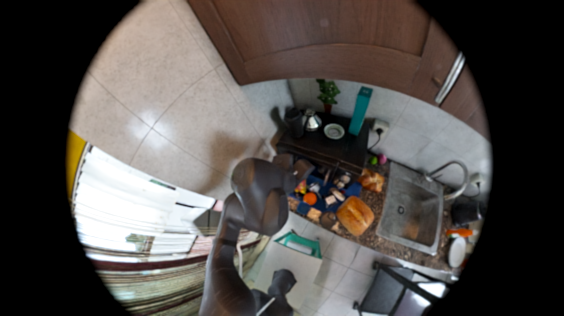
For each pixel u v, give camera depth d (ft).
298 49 0.466
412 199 1.538
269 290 1.192
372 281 1.844
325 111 1.936
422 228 1.053
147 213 2.474
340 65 0.439
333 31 0.297
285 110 2.030
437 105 0.201
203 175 1.103
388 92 0.916
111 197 1.226
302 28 0.346
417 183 1.289
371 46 0.255
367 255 2.731
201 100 0.802
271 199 0.649
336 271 2.846
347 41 0.310
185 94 0.655
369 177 1.631
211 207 6.046
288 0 0.211
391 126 1.265
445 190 0.841
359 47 0.294
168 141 0.679
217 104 0.957
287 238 3.611
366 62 0.339
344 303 1.912
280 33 0.415
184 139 0.805
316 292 2.570
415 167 1.390
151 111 0.476
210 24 0.388
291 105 2.139
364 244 1.294
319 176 2.001
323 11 0.219
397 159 1.644
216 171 1.248
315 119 1.652
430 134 0.782
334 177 1.670
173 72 0.483
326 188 2.034
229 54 0.659
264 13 0.307
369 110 1.344
